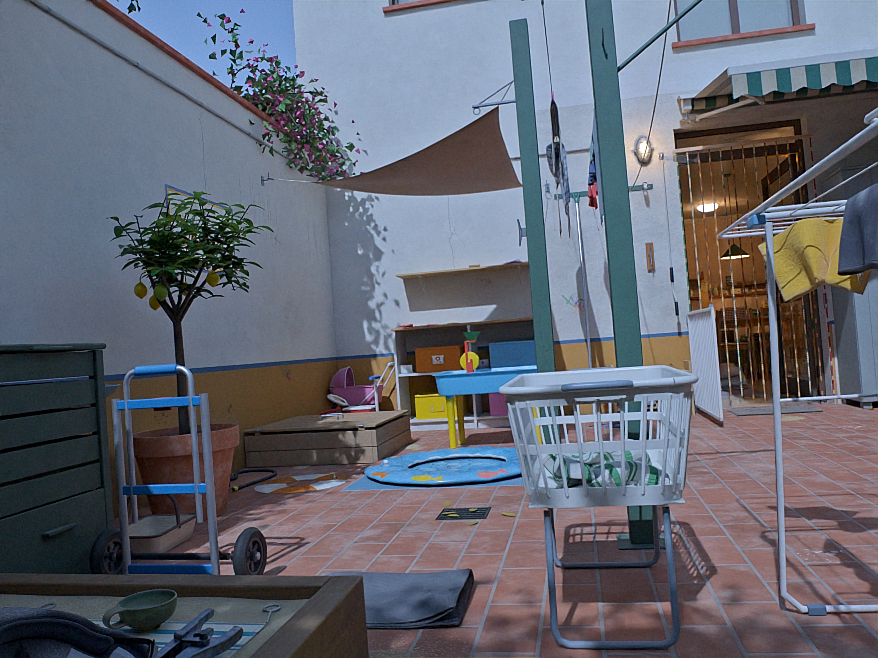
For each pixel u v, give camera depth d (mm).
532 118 3030
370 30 6102
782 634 1443
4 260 2573
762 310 7887
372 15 6100
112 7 3278
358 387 5701
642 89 5626
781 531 1513
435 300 5944
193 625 1174
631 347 2159
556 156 4330
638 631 1522
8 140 2630
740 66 4159
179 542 2544
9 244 2602
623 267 2168
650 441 1436
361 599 1465
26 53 2750
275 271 4983
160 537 2393
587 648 1452
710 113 5298
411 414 5969
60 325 2838
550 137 5770
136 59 3496
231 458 3050
